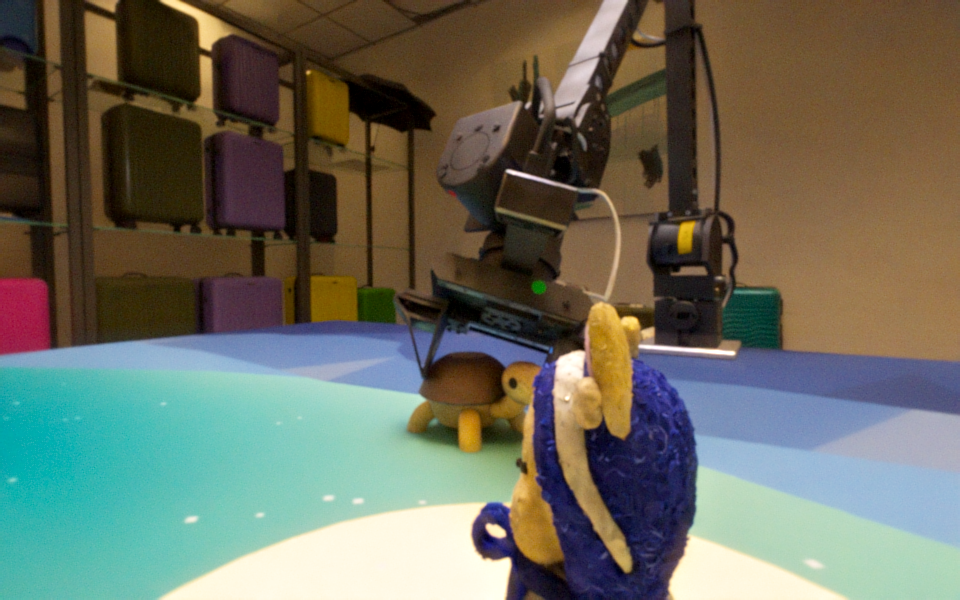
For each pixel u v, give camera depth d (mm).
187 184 2569
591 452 79
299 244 3080
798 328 2865
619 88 3358
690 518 83
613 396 77
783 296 2901
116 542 205
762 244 2952
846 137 2708
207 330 2770
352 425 364
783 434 337
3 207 2049
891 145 2603
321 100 3324
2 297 1985
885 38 2601
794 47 2827
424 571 183
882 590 170
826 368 571
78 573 184
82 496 249
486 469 280
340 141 3484
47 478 271
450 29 4190
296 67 3036
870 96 2644
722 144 3054
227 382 518
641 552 79
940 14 2479
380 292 3907
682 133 656
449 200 4262
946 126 2481
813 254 2812
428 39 4328
